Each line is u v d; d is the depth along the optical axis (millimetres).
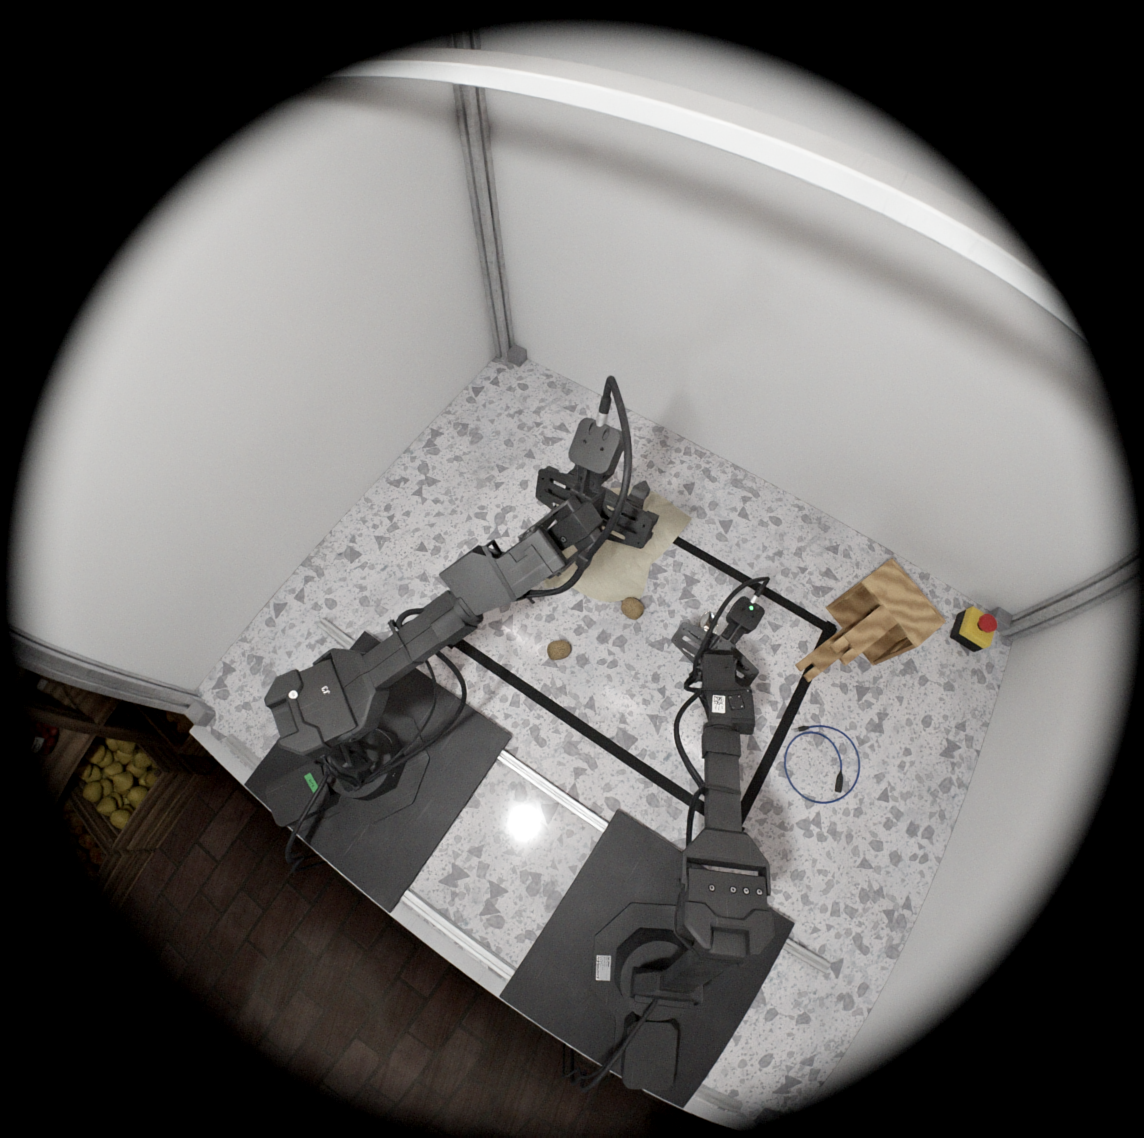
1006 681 981
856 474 1000
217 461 774
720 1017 759
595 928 816
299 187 629
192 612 883
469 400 1264
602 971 782
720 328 911
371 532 1123
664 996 626
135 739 1404
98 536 646
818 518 1142
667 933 780
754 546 1114
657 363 1075
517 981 783
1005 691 967
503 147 825
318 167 633
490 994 1437
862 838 889
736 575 1088
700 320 922
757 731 966
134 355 566
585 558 500
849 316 747
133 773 1524
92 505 616
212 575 885
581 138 739
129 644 784
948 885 808
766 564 1098
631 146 710
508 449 1208
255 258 641
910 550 1073
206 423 720
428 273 951
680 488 1169
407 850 860
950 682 999
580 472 518
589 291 1013
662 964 727
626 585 1076
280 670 1004
